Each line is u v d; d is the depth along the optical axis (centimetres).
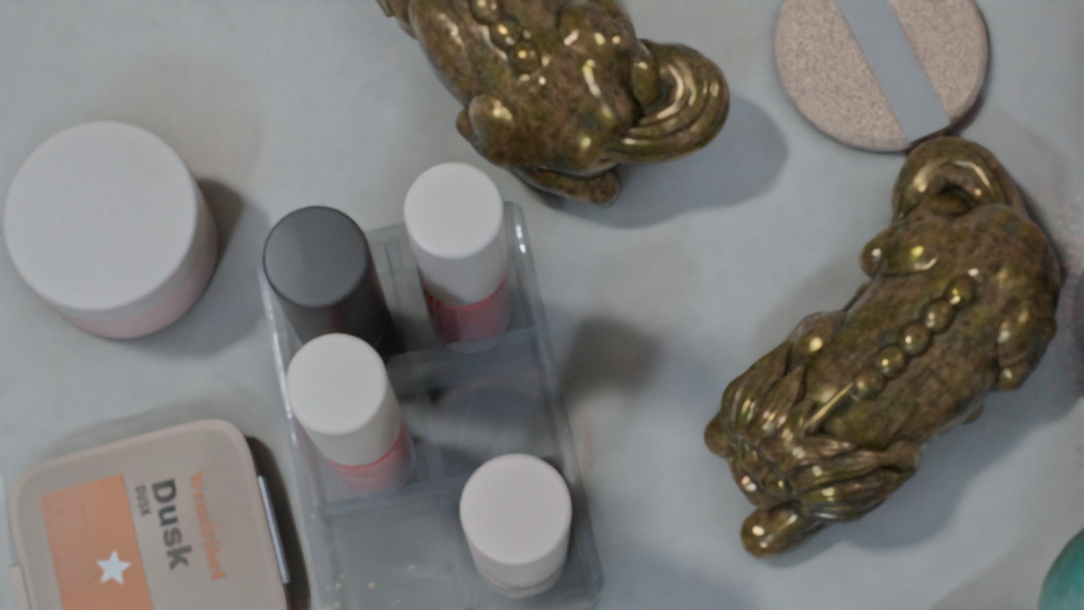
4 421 44.9
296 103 46.7
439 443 44.8
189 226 42.8
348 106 46.7
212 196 46.2
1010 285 42.0
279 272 37.7
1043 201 46.3
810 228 46.1
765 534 43.2
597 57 42.7
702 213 46.2
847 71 46.3
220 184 46.3
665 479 44.7
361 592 44.0
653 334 45.5
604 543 44.3
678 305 45.6
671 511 44.5
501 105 43.0
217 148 46.5
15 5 47.3
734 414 42.1
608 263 45.9
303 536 44.3
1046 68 47.1
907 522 44.5
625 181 46.3
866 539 44.4
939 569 44.2
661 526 44.4
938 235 42.4
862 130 46.0
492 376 45.2
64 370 45.2
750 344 45.4
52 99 46.7
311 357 36.1
